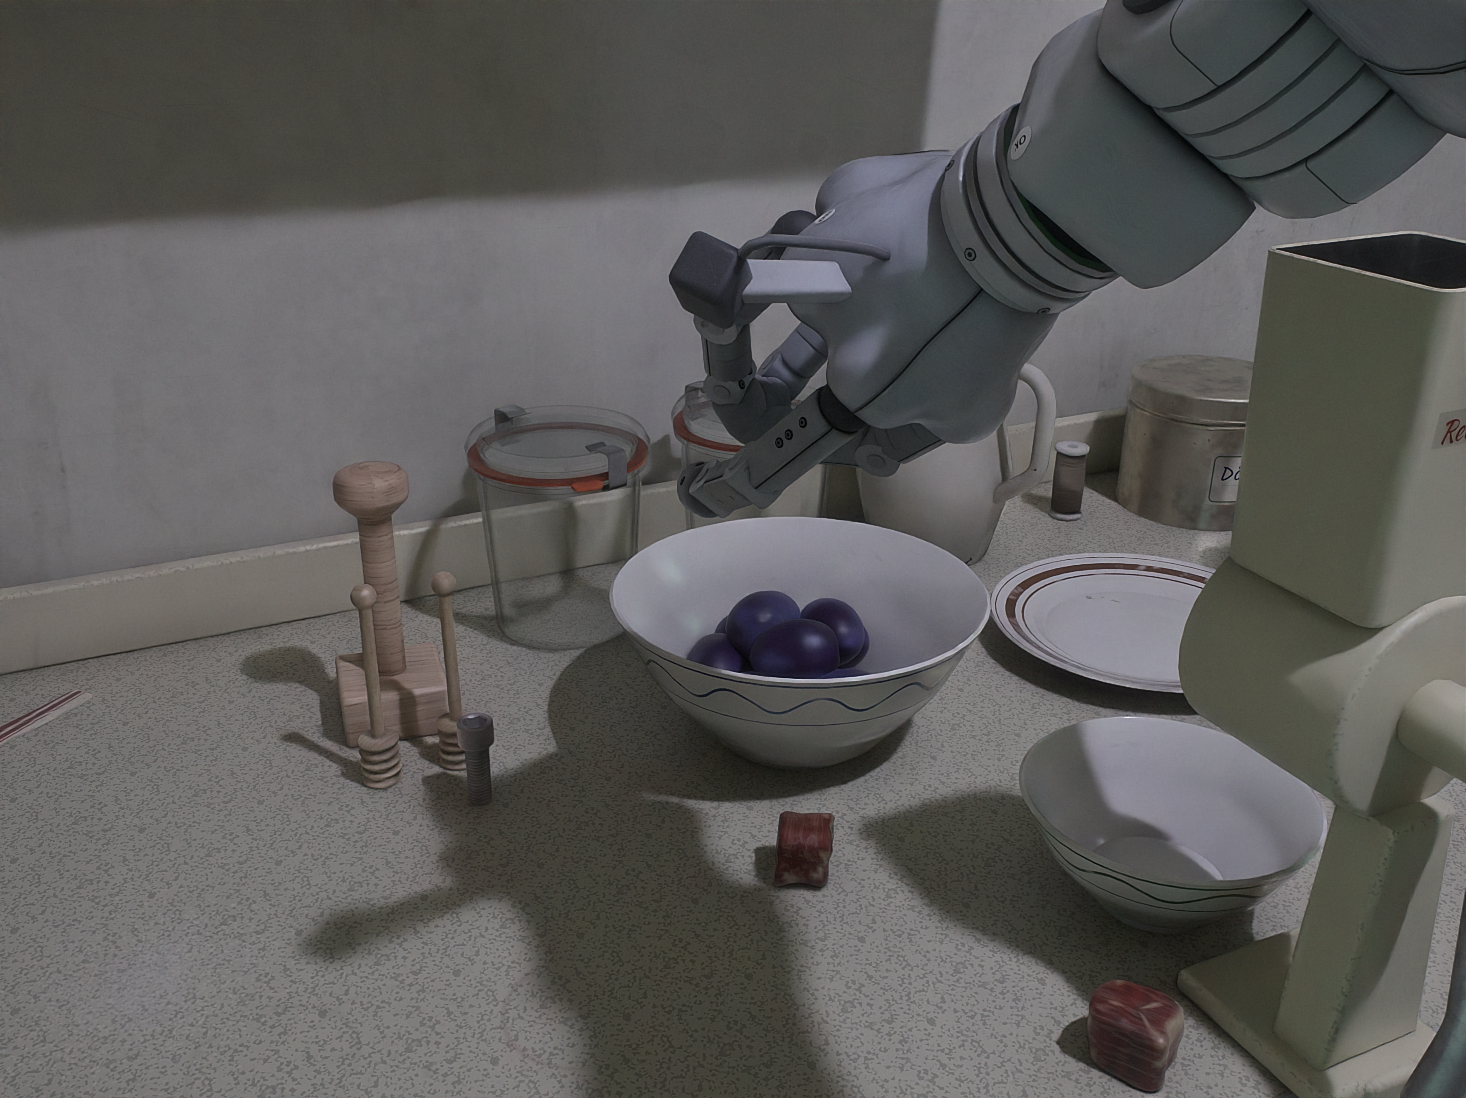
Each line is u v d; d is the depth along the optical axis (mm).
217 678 810
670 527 974
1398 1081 521
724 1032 551
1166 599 903
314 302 827
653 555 775
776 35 893
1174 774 662
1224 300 1152
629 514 955
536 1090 523
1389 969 514
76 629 819
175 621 843
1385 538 444
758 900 627
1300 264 452
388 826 676
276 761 729
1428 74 291
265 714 773
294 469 859
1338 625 472
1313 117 329
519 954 592
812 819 639
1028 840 671
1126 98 357
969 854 660
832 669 710
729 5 872
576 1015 559
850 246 402
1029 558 979
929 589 775
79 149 744
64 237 756
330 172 804
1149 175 367
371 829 674
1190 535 1020
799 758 700
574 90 849
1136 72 338
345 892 630
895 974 583
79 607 815
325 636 859
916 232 417
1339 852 503
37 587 805
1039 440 893
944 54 952
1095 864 569
